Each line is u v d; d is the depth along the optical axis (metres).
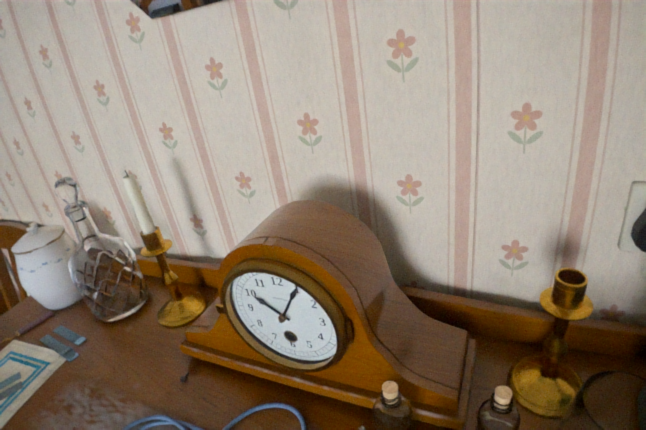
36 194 0.914
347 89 0.464
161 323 0.635
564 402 0.392
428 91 0.427
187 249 0.753
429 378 0.405
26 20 0.632
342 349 0.393
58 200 0.878
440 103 0.428
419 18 0.393
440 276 0.541
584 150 0.388
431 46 0.402
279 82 0.496
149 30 0.537
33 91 0.721
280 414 0.455
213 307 0.578
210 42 0.507
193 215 0.695
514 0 0.349
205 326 0.536
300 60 0.470
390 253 0.557
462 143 0.439
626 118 0.356
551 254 0.458
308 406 0.460
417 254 0.539
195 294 0.680
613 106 0.356
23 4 0.616
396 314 0.445
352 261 0.398
